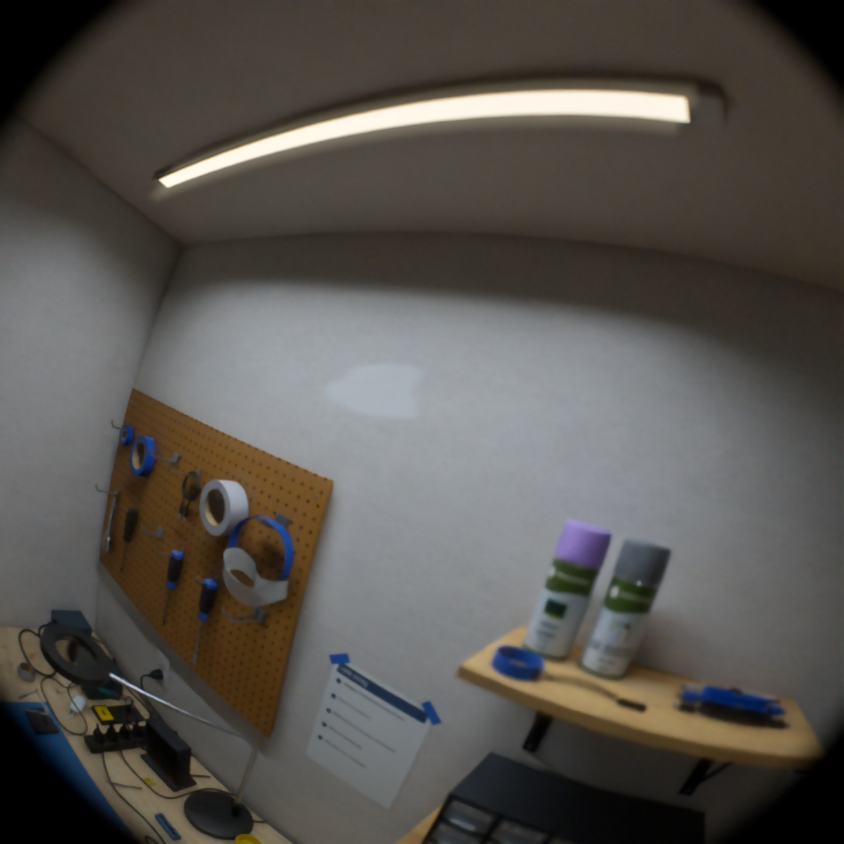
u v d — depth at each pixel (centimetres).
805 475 50.1
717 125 37.4
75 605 118.5
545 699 41.0
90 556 124.6
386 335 87.5
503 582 67.9
